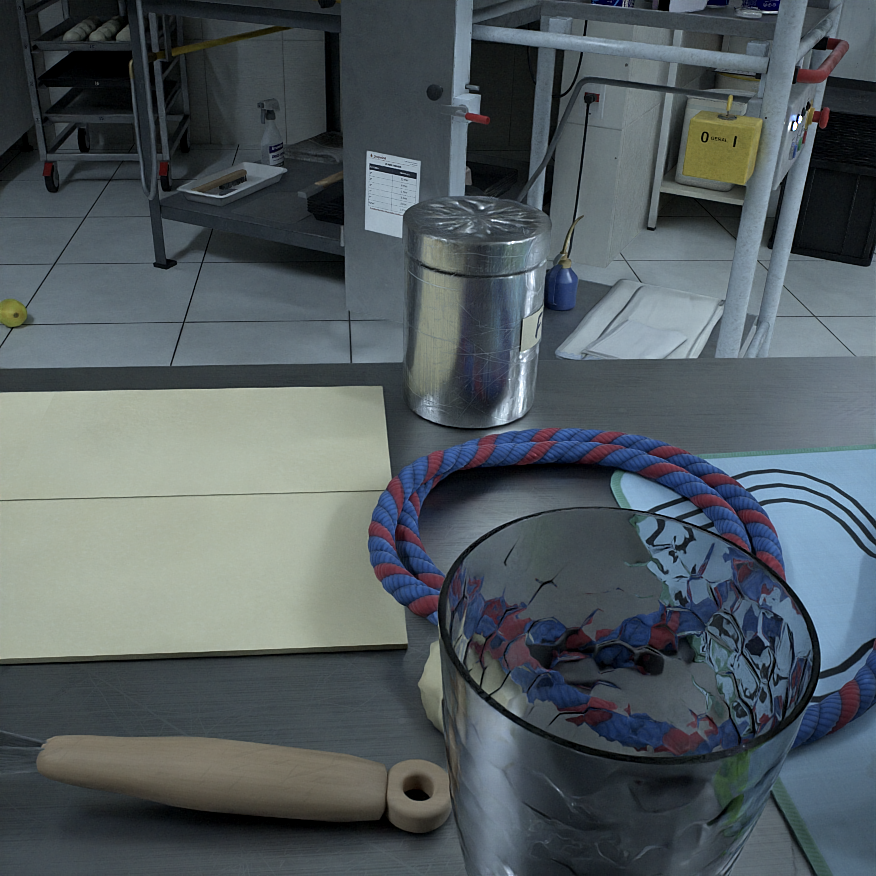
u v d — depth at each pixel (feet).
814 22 5.724
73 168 12.847
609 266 10.363
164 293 9.369
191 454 1.520
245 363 8.163
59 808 0.964
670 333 6.973
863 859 0.938
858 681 1.100
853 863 0.934
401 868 0.921
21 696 1.089
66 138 12.563
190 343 8.455
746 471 1.537
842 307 9.632
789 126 5.264
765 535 1.334
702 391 1.775
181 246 10.468
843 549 1.369
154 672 1.129
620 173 9.935
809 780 1.020
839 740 1.068
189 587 1.249
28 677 1.114
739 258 5.435
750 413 1.711
